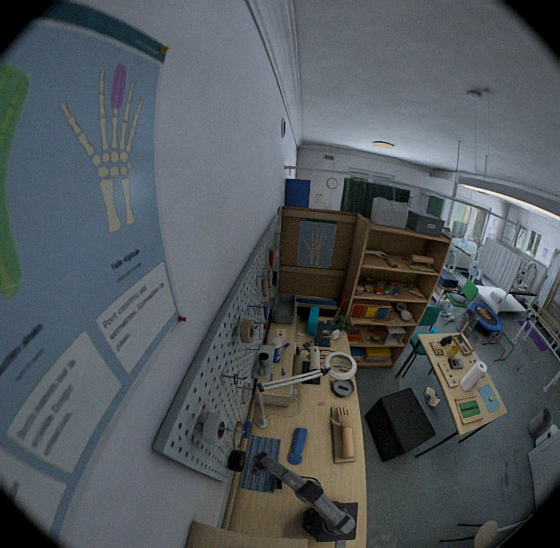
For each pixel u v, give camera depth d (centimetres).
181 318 30.2
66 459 5.3
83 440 8.4
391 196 176.6
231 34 24.4
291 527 42.5
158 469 18.4
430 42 27.9
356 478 65.5
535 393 98.2
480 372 98.1
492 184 52.7
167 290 26.7
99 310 14.3
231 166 46.5
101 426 11.5
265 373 89.6
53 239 8.8
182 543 12.5
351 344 209.9
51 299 8.8
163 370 25.4
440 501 57.8
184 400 27.3
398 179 436.5
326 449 84.2
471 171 238.6
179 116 21.6
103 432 11.4
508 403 117.6
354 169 451.4
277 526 43.1
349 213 178.3
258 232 91.0
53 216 8.5
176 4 7.7
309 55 66.5
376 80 80.5
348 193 181.5
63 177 8.5
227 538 17.9
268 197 108.0
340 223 183.9
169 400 26.0
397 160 409.5
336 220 181.3
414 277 198.9
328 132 269.6
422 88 69.5
